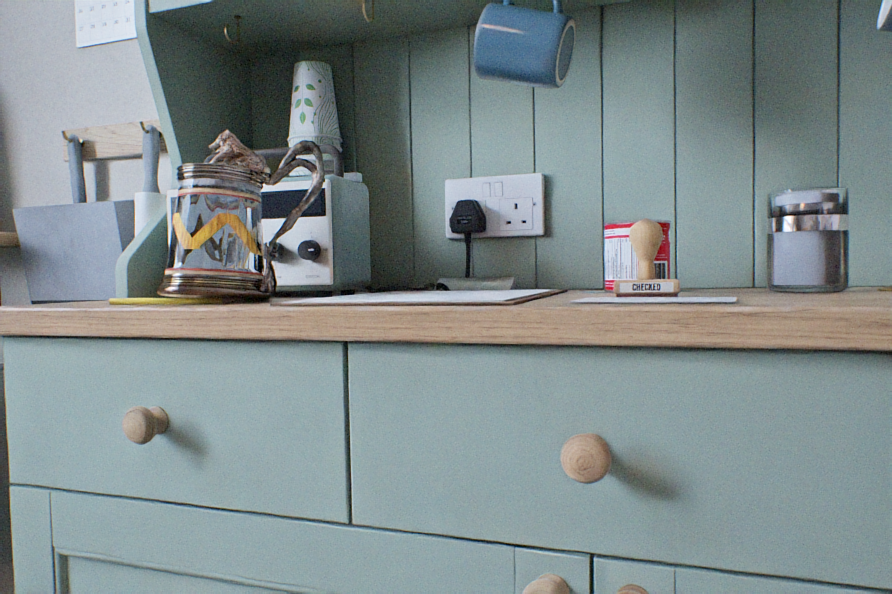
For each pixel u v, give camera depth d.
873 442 0.489
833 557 0.501
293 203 0.855
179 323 0.678
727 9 0.892
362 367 0.627
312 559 0.656
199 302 0.747
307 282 0.856
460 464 0.598
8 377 0.785
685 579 0.538
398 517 0.622
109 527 0.743
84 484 0.752
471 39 1.012
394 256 1.072
